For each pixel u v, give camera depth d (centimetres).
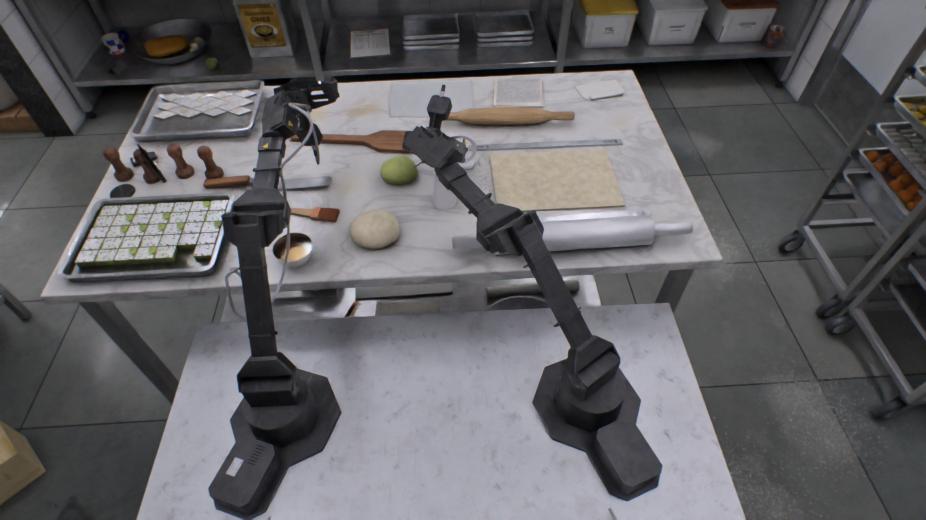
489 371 117.8
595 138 146.1
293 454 105.8
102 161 277.5
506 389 115.0
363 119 152.8
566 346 121.5
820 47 282.4
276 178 105.2
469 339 123.0
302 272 117.8
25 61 259.2
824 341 205.3
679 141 282.4
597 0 292.4
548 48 300.3
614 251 120.6
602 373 101.4
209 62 285.2
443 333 124.1
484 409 112.2
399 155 142.6
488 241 102.3
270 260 120.1
